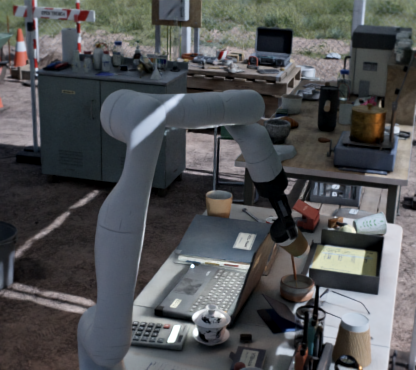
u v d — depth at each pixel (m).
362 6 8.517
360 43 4.627
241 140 1.672
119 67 5.392
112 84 5.173
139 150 1.382
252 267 2.102
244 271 2.518
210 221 2.759
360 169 3.348
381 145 3.365
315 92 4.773
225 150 6.458
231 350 2.068
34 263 4.309
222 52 7.206
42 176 5.702
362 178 3.307
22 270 4.222
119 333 1.481
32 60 5.833
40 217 4.949
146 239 4.667
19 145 6.421
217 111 1.546
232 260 2.515
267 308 2.293
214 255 2.542
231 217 2.969
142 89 5.125
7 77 8.949
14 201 5.204
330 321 2.231
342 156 3.359
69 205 5.163
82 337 1.508
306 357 1.830
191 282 2.390
